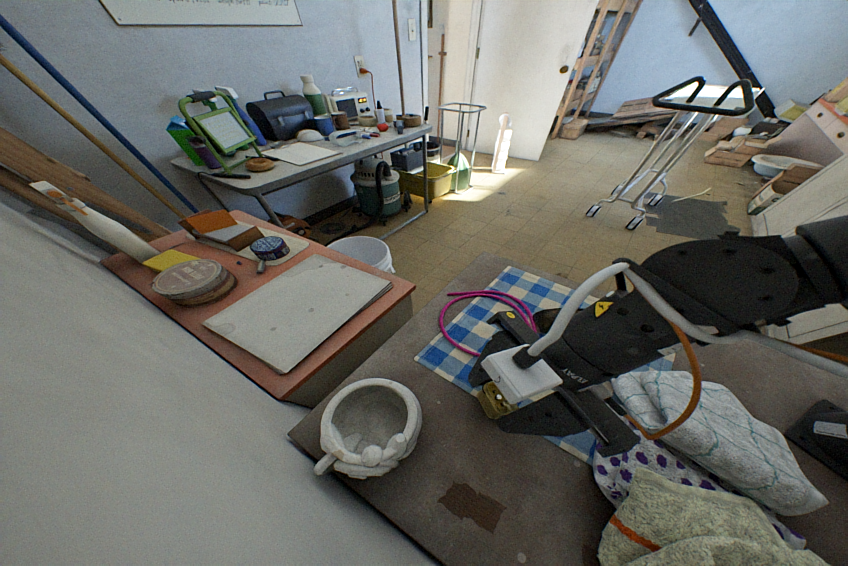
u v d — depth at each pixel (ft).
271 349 1.585
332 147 4.189
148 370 0.749
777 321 0.422
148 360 0.822
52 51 2.709
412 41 5.869
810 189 5.602
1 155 1.911
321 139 4.454
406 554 0.661
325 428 0.763
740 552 0.582
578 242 6.055
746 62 10.298
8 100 2.671
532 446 0.890
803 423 0.935
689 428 0.757
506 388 0.531
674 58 11.294
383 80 5.841
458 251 5.793
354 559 0.507
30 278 0.861
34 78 2.714
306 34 4.294
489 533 0.738
